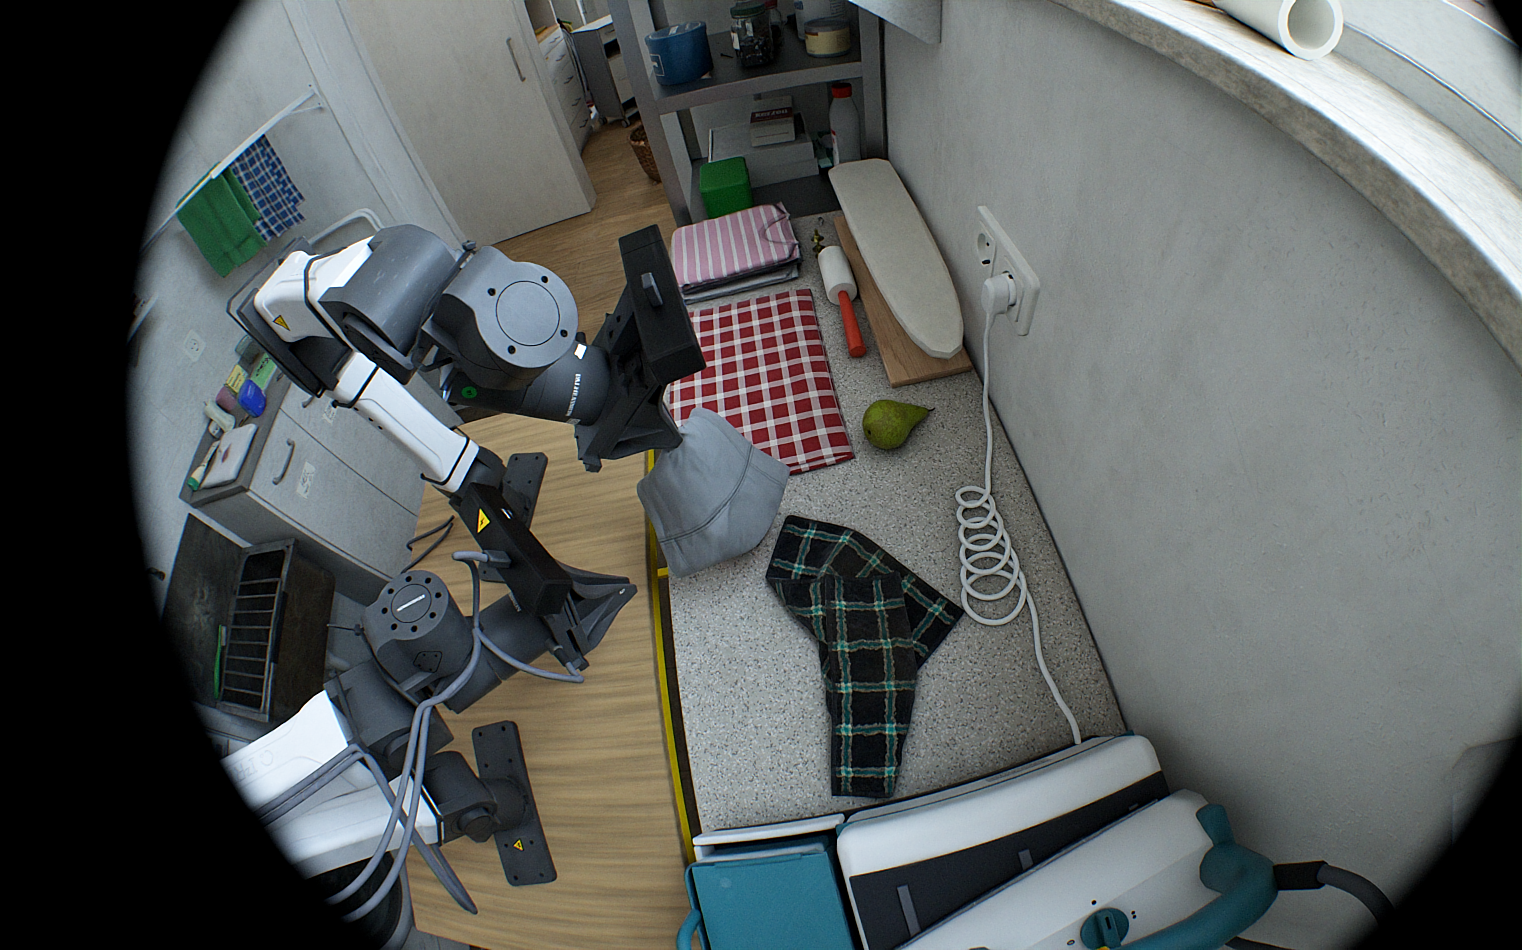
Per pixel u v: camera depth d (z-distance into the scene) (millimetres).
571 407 303
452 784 296
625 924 319
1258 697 249
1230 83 175
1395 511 153
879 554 570
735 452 482
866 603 526
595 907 327
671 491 449
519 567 280
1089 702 455
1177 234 278
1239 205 221
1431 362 129
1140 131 280
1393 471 154
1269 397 231
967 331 743
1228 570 282
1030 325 529
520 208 2587
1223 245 242
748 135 1140
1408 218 112
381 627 215
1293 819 196
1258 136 192
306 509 877
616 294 2268
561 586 284
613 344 306
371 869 120
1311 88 153
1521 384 86
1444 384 123
